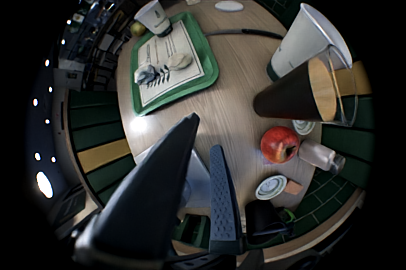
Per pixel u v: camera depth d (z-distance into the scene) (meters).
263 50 0.090
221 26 0.093
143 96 0.188
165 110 0.182
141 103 0.196
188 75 0.146
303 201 0.136
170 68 0.139
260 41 0.083
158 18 0.060
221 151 0.089
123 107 0.231
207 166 0.186
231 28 0.089
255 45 0.092
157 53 0.148
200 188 0.193
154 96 0.178
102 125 0.367
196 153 0.175
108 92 0.402
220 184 0.055
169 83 0.161
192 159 0.177
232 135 0.155
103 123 0.383
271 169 0.144
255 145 0.146
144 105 0.193
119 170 0.426
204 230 0.180
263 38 0.077
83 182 0.151
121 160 0.466
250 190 0.170
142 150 0.240
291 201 0.135
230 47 0.110
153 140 0.213
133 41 0.156
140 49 0.155
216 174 0.067
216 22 0.090
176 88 0.161
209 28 0.102
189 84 0.151
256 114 0.134
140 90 0.187
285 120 0.116
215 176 0.065
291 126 0.113
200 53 0.125
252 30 0.073
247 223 0.125
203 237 0.154
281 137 0.083
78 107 0.183
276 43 0.070
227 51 0.115
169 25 0.095
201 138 0.174
